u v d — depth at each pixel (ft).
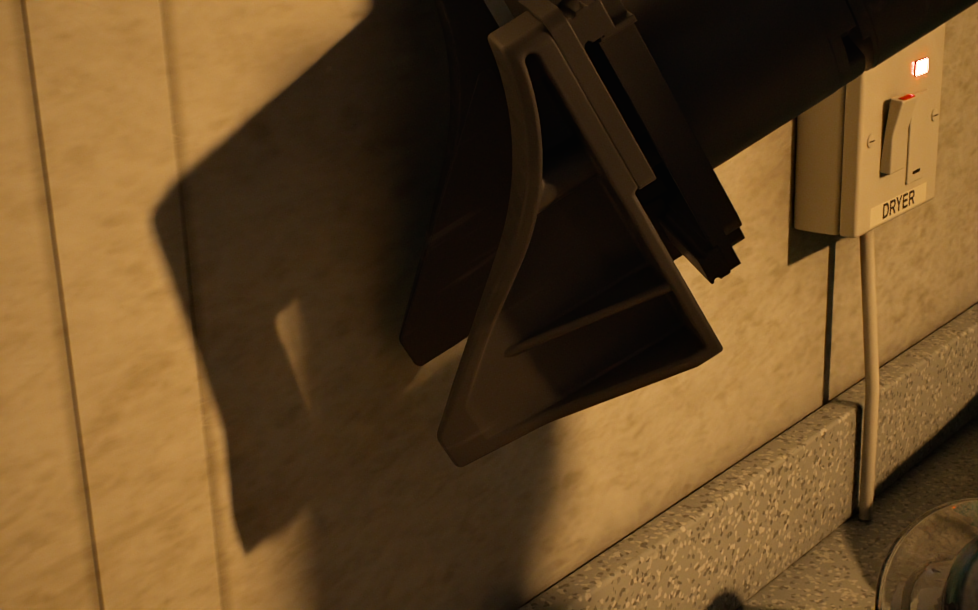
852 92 2.153
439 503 1.717
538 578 1.905
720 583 2.172
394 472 1.644
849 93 2.156
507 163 1.540
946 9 1.368
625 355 1.355
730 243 1.381
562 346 1.342
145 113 1.294
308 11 1.421
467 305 1.580
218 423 1.426
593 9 1.229
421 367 1.648
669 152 1.310
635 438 2.029
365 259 1.546
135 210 1.305
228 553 1.468
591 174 1.245
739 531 2.190
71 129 1.239
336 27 1.454
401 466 1.651
